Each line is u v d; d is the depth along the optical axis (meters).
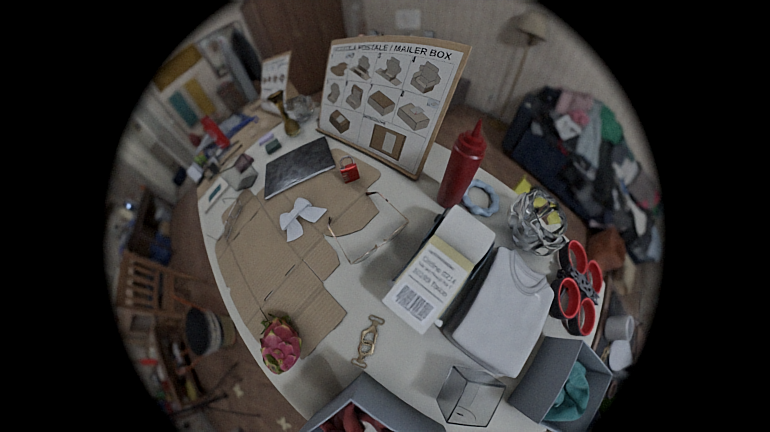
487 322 0.234
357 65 0.310
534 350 0.225
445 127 1.618
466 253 0.238
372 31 1.414
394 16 1.156
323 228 0.359
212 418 0.540
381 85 0.313
